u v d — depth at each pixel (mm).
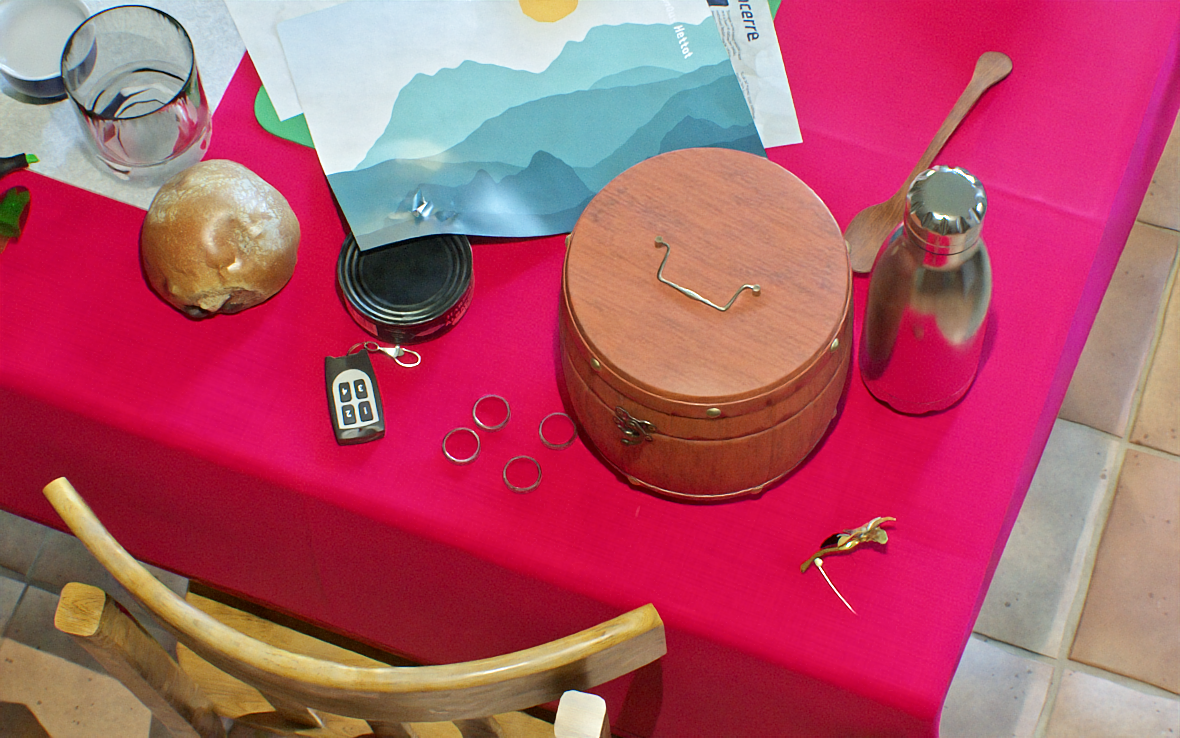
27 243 1816
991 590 2499
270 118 1851
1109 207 1811
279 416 1758
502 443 1748
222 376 1771
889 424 1748
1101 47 1864
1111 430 2566
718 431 1613
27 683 2478
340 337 1782
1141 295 2624
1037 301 1783
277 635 2011
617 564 1710
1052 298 1784
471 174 1819
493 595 1771
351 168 1824
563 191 1820
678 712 1835
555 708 1932
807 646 1685
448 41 1871
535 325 1784
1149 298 2622
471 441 1749
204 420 1758
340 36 1875
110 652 1722
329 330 1784
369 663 2001
